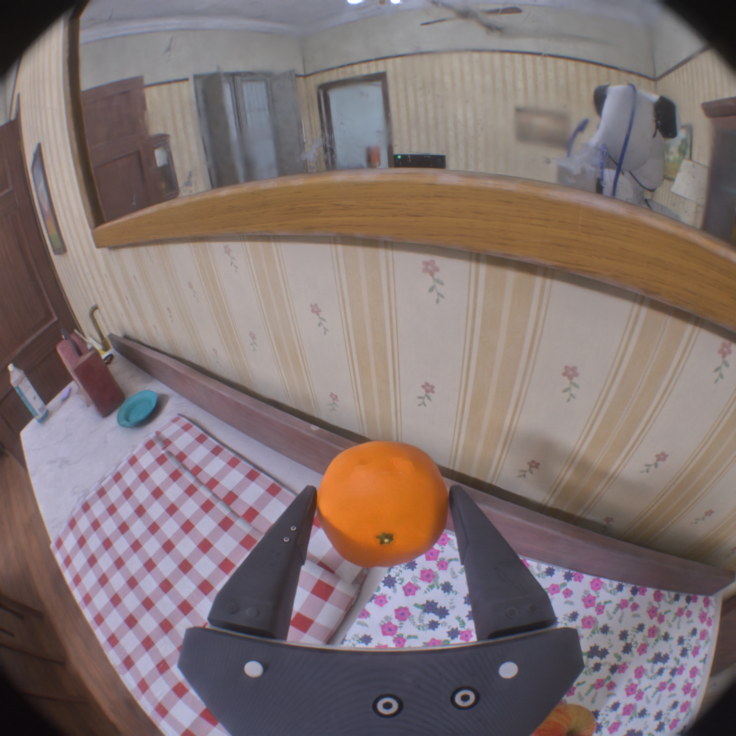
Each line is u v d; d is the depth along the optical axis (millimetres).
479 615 97
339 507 146
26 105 463
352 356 382
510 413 313
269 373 503
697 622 196
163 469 505
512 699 53
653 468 248
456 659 70
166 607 322
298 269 341
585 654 240
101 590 319
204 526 429
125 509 440
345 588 341
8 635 528
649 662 191
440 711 54
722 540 219
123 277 630
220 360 572
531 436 316
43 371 1376
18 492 1376
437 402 357
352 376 403
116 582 336
